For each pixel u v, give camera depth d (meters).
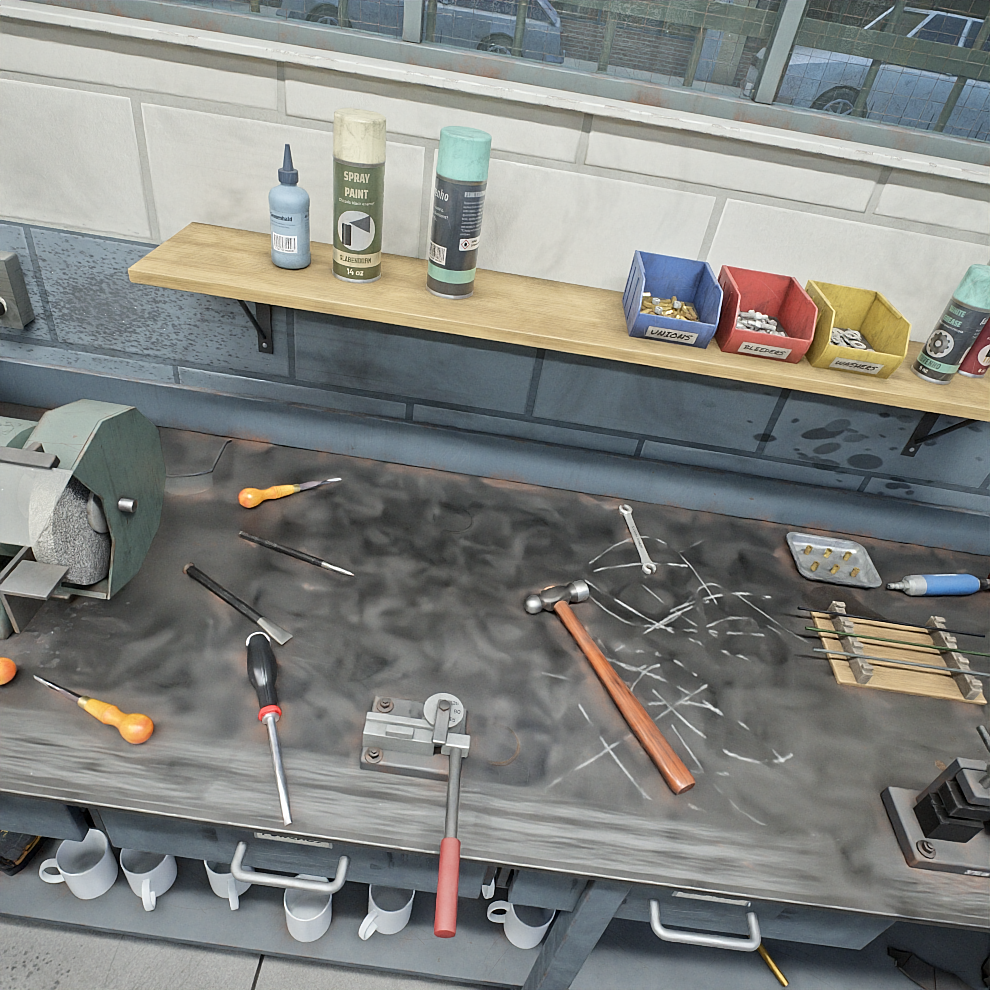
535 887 0.826
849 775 0.873
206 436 1.235
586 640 0.958
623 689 0.900
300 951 1.225
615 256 1.020
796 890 0.750
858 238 0.979
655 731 0.857
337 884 0.788
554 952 0.925
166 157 0.980
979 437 1.157
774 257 1.004
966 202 0.939
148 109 0.944
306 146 0.959
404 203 0.996
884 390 0.904
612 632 1.006
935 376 0.940
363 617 0.963
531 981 1.050
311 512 1.117
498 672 0.922
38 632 0.871
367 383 1.181
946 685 1.004
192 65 0.907
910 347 1.036
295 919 1.176
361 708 0.851
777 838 0.794
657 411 1.173
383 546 1.079
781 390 1.133
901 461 1.197
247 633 0.915
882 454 1.191
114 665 0.849
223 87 0.921
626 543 1.166
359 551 1.063
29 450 0.695
